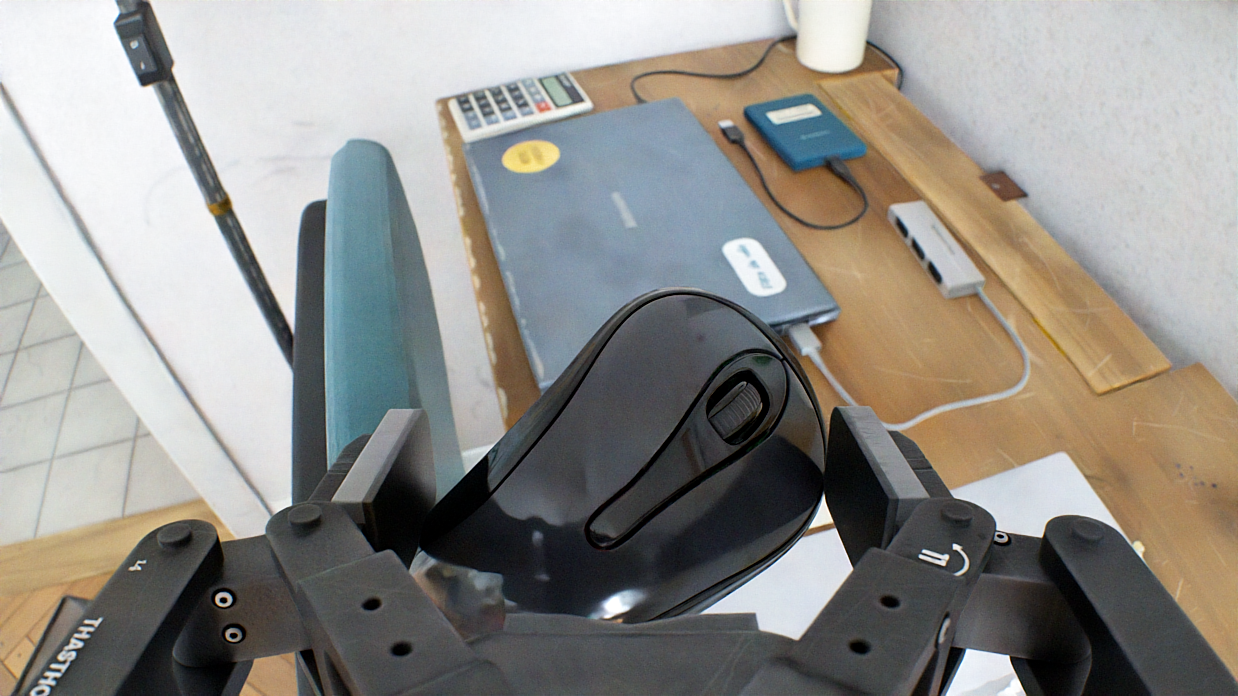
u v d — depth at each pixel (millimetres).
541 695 81
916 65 823
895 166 701
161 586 95
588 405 136
